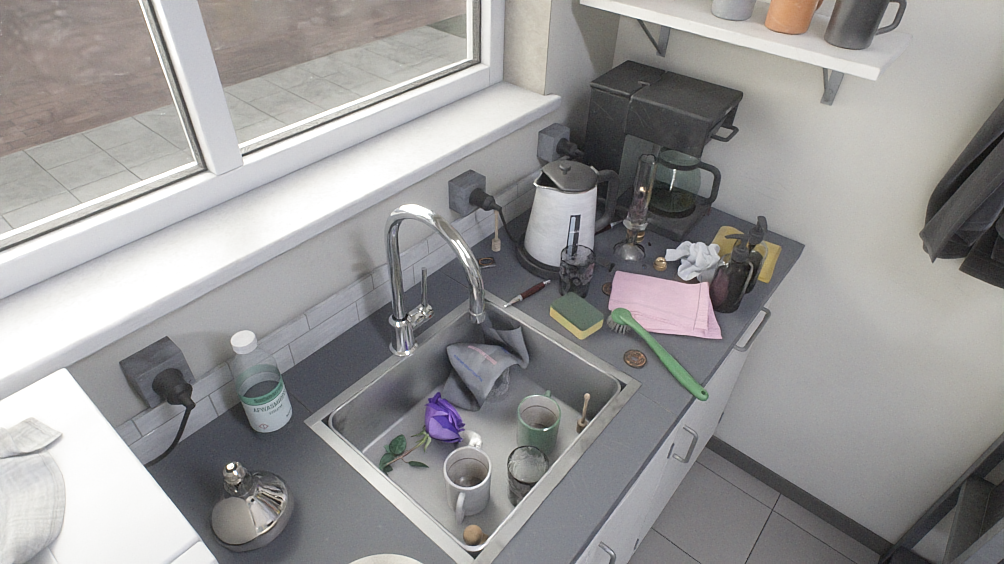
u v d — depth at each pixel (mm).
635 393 1060
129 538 565
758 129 1388
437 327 1167
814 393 1639
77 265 849
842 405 1599
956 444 1443
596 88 1331
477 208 1329
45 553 552
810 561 1733
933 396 1423
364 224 1091
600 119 1366
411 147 1157
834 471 1724
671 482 1591
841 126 1269
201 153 950
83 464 623
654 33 1440
